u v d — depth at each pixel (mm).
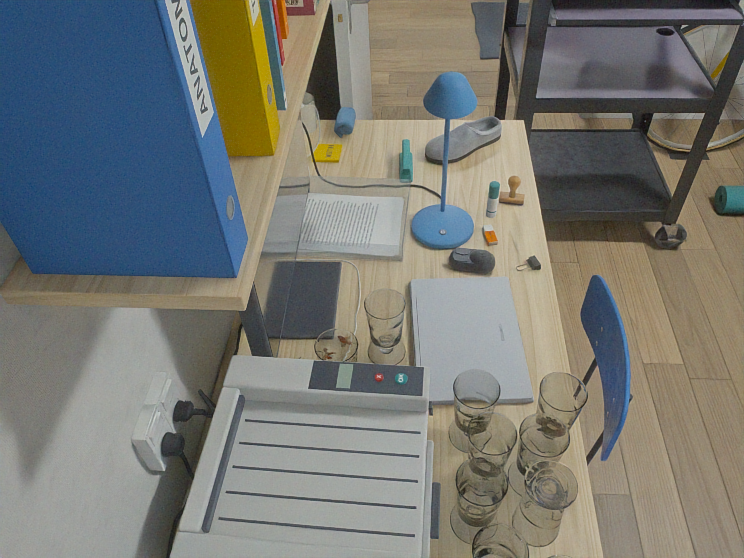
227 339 1305
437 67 3551
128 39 409
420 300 1323
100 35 408
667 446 1880
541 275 1383
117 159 483
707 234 2515
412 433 958
